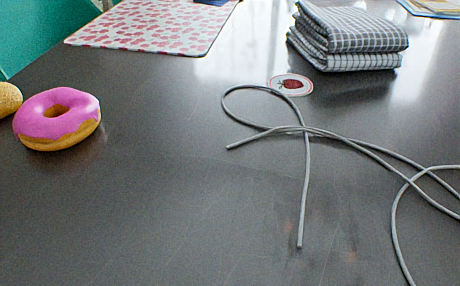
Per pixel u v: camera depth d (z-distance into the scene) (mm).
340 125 434
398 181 355
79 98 404
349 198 336
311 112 457
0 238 287
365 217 317
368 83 524
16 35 853
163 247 287
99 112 412
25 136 363
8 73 830
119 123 428
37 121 363
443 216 317
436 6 845
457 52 639
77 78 519
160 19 723
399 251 283
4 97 421
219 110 456
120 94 483
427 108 472
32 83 506
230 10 780
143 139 403
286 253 285
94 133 410
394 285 262
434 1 883
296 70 554
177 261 277
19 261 270
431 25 759
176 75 532
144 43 620
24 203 320
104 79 517
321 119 444
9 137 400
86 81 512
